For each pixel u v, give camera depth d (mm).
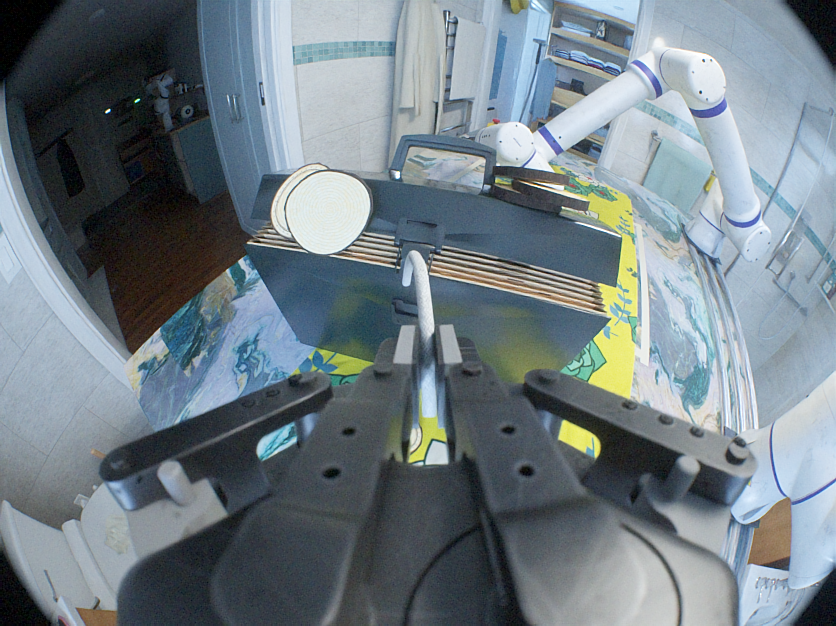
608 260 240
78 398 467
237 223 2148
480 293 259
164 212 2359
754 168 771
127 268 1764
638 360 486
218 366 426
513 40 1682
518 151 594
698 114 398
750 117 609
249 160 1297
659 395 435
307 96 810
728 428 350
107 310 1452
